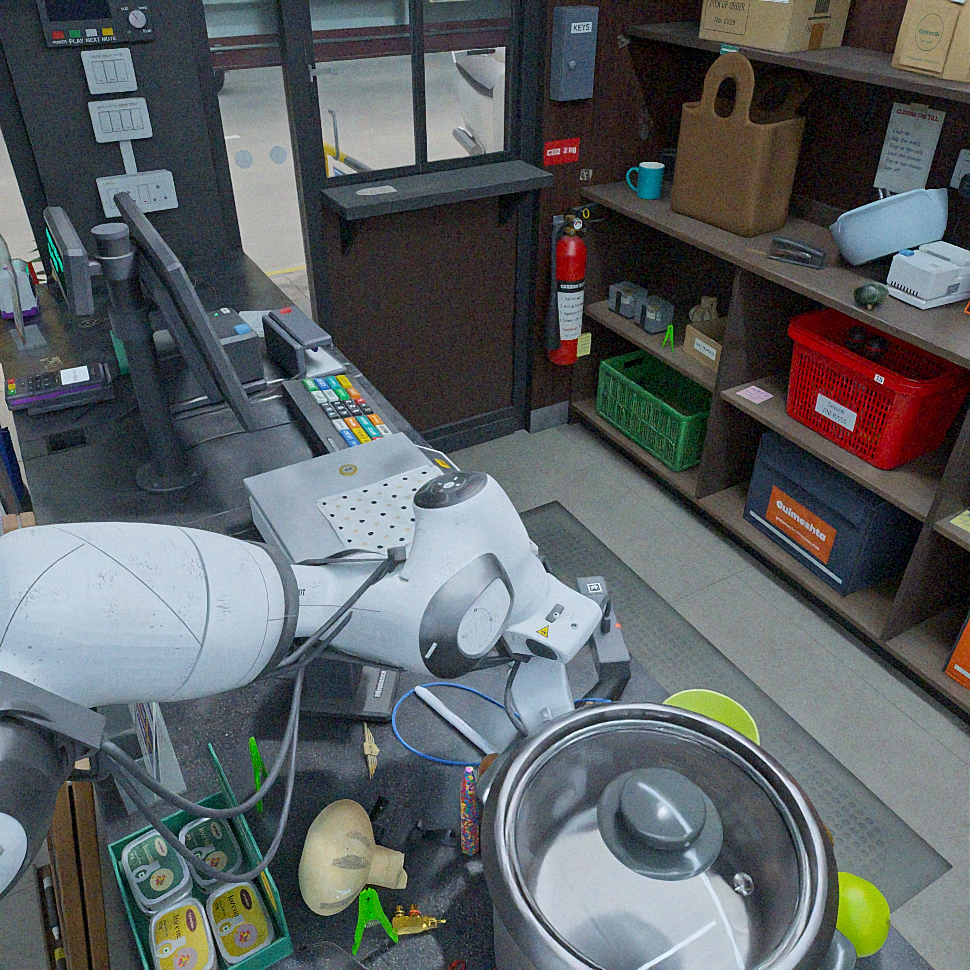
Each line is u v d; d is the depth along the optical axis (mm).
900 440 2046
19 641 427
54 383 1535
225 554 521
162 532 505
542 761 709
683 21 2586
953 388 2020
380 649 710
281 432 1478
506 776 686
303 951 755
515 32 2415
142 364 1232
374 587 716
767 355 2470
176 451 1335
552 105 2514
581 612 771
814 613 2389
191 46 1960
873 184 2240
